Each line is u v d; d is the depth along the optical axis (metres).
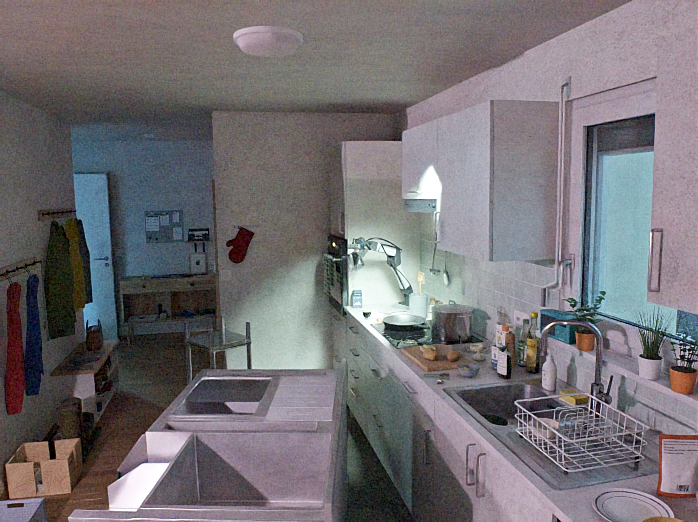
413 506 2.701
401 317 3.540
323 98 3.826
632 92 1.943
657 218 1.391
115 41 2.306
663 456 1.453
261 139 4.403
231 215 4.421
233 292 4.497
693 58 1.252
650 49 1.820
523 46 2.505
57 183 4.329
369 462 3.493
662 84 1.351
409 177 3.311
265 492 2.178
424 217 4.062
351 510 2.955
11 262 3.338
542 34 2.311
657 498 1.450
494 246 2.340
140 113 4.317
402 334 3.232
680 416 1.755
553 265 2.447
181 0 1.844
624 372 1.882
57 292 3.874
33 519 2.792
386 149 4.030
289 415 2.313
